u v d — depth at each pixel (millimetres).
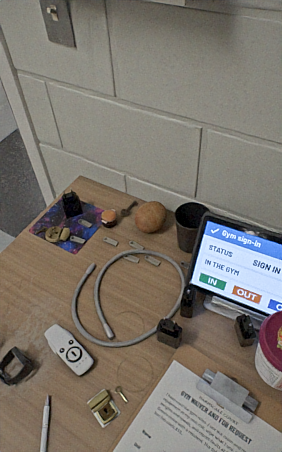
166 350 725
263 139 685
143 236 909
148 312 779
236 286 739
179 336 694
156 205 884
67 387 694
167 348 727
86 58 772
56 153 1066
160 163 865
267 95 621
